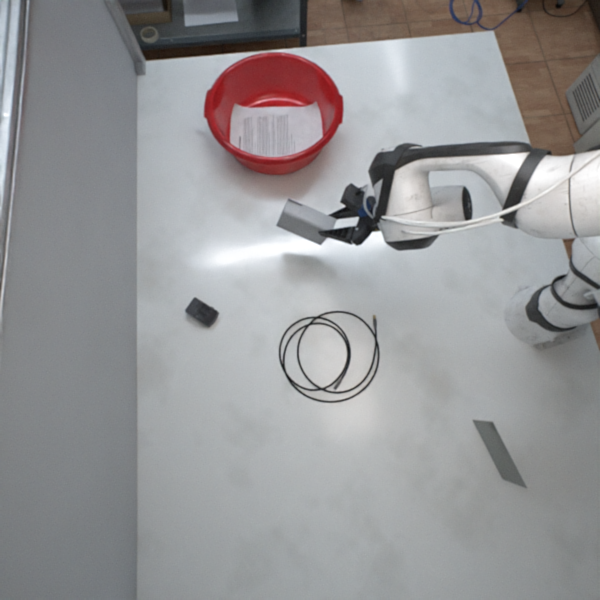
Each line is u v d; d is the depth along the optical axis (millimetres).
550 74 2414
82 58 932
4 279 549
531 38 2493
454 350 1068
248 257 1139
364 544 935
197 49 2451
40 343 657
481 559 928
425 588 911
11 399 577
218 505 956
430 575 918
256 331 1079
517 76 2409
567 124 2311
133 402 1000
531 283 1123
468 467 984
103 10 1097
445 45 1369
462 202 684
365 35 2493
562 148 2264
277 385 1038
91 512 754
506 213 511
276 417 1016
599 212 470
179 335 1074
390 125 1272
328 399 1029
